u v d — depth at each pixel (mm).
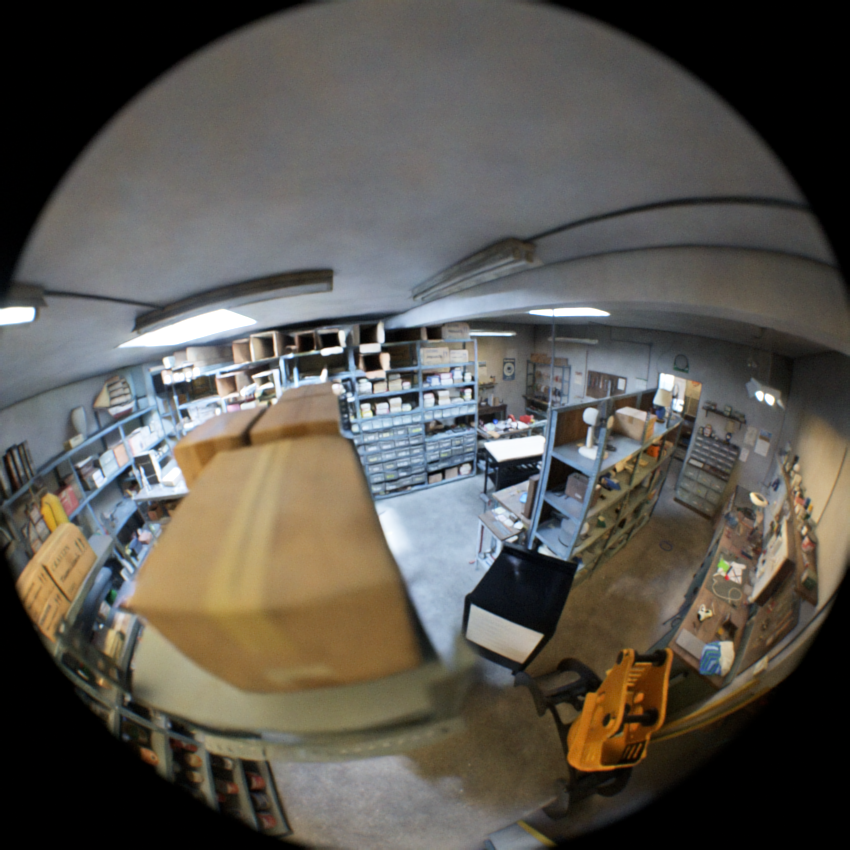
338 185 384
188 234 334
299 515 206
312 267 961
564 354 5544
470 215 599
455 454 4291
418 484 4334
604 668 1126
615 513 1977
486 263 1009
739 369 1784
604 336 4355
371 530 188
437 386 3794
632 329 3679
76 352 424
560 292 1026
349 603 132
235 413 511
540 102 127
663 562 1975
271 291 988
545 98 115
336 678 162
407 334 4178
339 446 352
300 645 130
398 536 3220
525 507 2152
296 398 614
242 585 121
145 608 68
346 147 255
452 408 3989
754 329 791
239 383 2591
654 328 3073
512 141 244
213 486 241
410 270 1245
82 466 823
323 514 208
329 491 244
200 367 2418
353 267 1078
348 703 152
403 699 164
